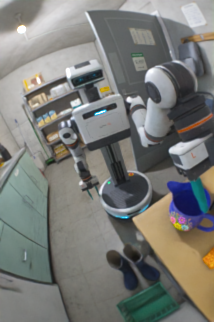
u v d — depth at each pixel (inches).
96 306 17.83
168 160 61.59
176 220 8.74
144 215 13.48
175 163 6.52
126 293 20.29
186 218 7.74
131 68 34.99
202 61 24.68
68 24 38.43
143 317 11.78
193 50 22.31
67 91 82.26
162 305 13.48
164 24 23.97
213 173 13.69
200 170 4.99
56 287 22.89
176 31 23.09
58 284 25.49
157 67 4.59
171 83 4.29
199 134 4.69
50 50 65.34
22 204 37.08
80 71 17.53
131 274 23.50
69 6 21.15
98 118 23.46
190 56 25.06
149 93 5.91
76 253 35.87
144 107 21.11
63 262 33.29
